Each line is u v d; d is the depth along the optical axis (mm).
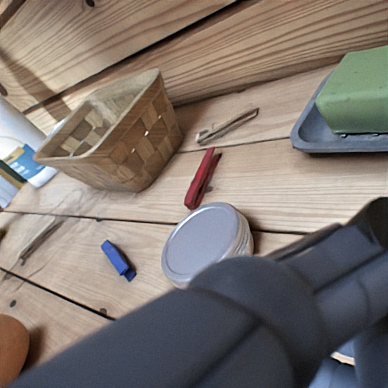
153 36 467
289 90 394
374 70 255
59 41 568
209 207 297
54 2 503
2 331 334
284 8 357
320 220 256
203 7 399
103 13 476
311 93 365
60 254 470
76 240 469
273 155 337
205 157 382
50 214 592
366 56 271
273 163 329
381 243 56
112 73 570
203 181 364
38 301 425
